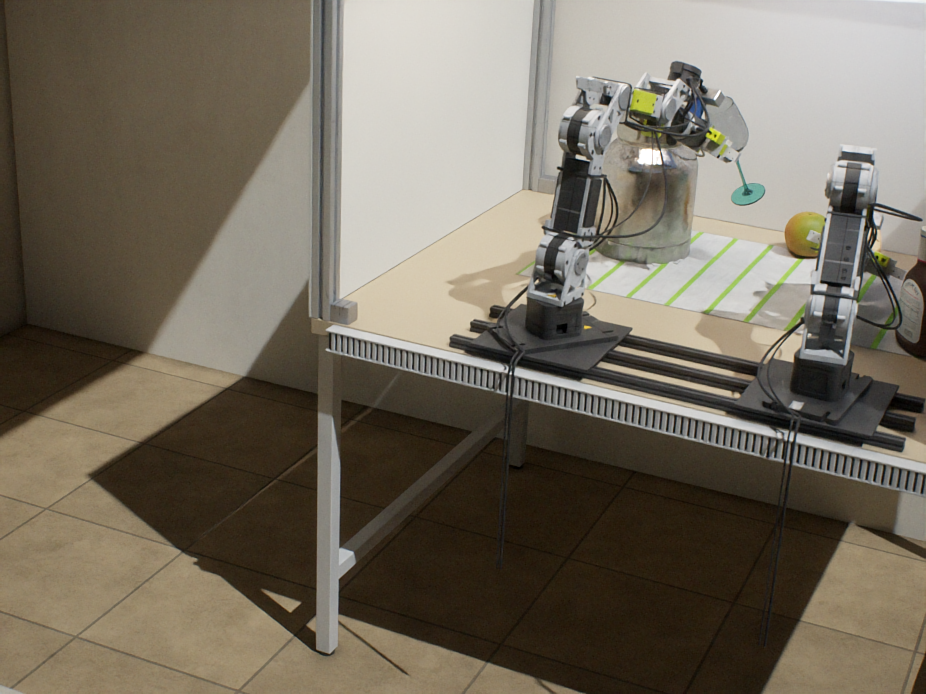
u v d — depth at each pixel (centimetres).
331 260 278.2
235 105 409.9
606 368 262.6
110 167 435.2
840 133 331.1
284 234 417.3
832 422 243.7
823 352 249.7
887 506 368.7
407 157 306.6
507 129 350.3
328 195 273.1
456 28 314.8
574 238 266.9
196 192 425.2
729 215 348.8
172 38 411.3
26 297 466.0
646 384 258.1
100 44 422.1
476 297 297.4
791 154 337.5
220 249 428.3
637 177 312.6
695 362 271.8
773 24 329.8
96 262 449.4
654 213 314.9
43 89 436.0
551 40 352.8
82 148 437.2
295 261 418.8
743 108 339.0
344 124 280.2
